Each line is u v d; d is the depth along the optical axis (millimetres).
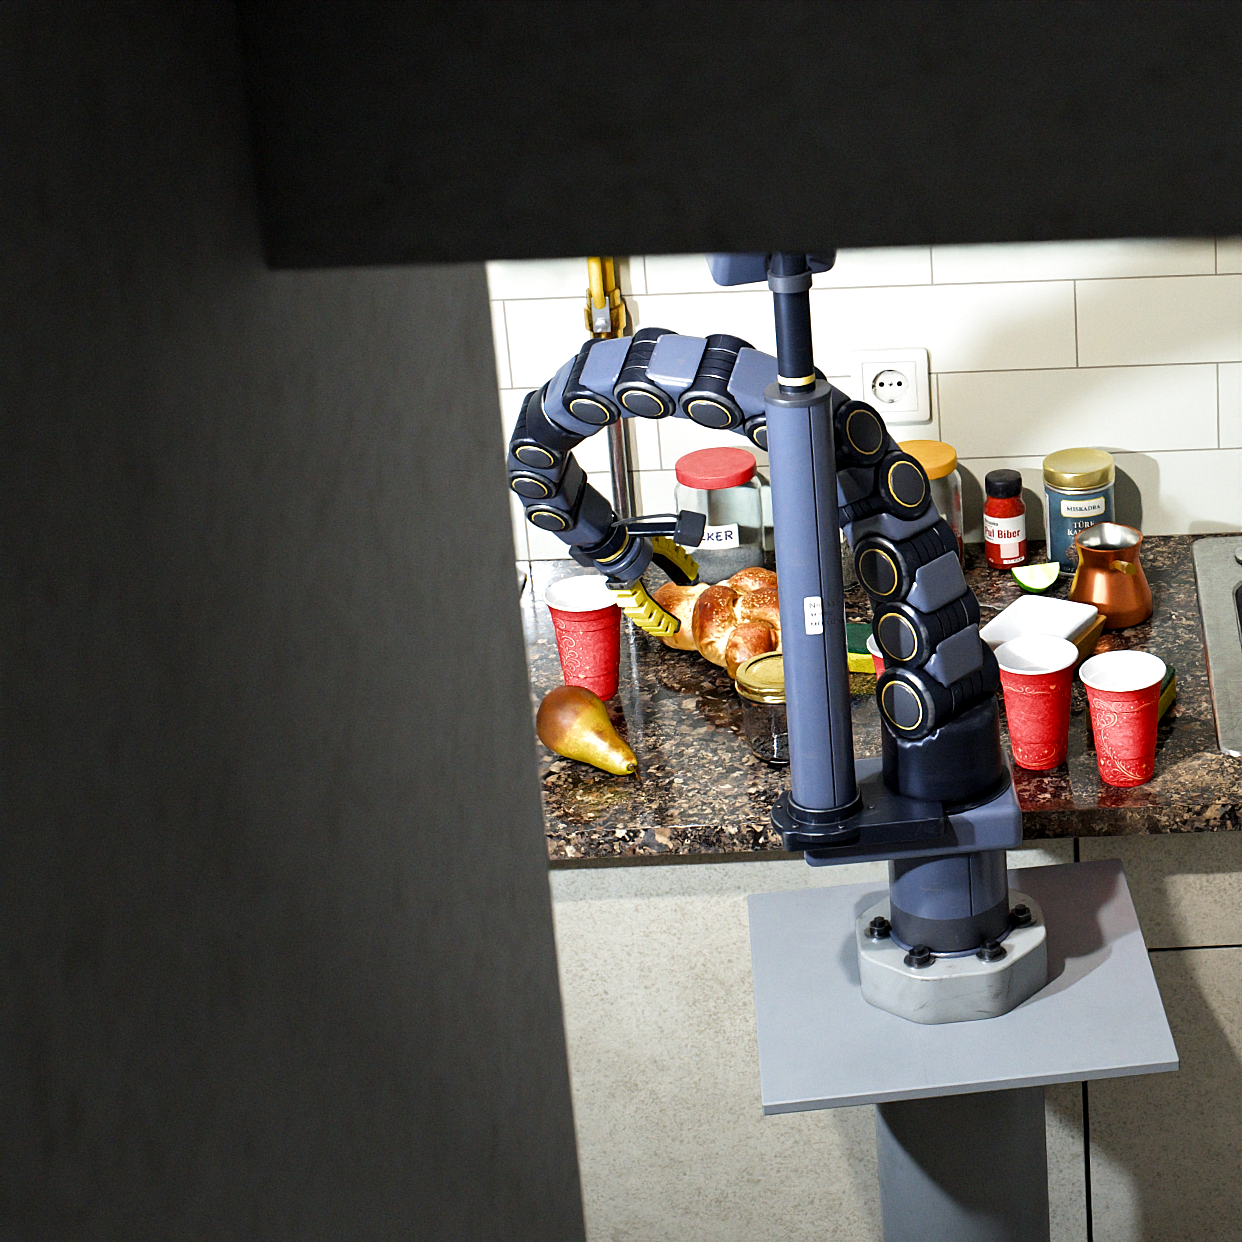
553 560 3482
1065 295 3408
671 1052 3049
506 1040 438
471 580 424
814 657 2551
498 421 450
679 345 2554
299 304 332
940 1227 2754
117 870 261
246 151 312
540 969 468
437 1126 388
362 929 351
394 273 381
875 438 2586
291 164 316
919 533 2607
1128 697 2925
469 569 423
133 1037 264
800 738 2580
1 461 236
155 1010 270
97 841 256
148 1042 268
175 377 284
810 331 2476
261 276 316
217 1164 288
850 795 2610
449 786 404
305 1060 322
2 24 240
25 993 237
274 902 312
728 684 3190
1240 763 3012
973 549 3488
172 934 276
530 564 3473
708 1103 3071
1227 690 3150
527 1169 451
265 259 318
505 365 3402
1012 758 3030
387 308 376
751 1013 3039
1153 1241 3154
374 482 366
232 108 307
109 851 259
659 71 314
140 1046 266
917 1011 2669
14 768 236
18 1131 234
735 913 3000
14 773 236
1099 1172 3123
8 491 237
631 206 319
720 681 3196
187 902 281
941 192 320
